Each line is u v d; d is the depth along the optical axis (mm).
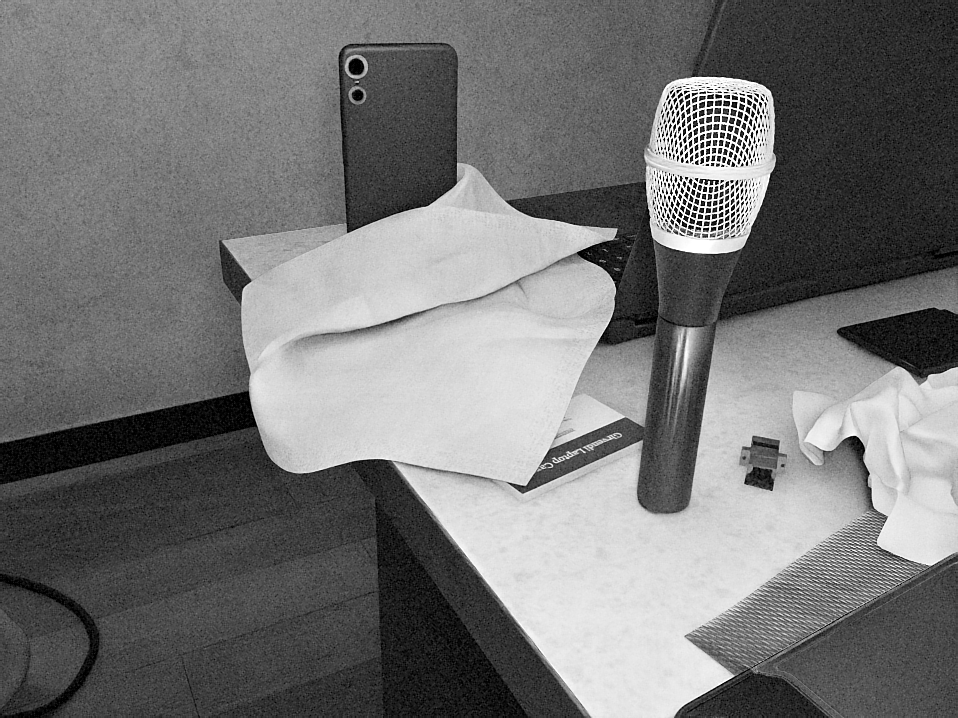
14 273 1631
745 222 332
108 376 1791
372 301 540
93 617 1450
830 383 514
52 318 1695
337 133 1807
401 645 793
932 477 405
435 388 469
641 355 542
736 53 434
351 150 594
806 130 498
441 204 606
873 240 610
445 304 570
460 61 1867
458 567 377
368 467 466
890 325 574
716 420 474
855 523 394
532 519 395
